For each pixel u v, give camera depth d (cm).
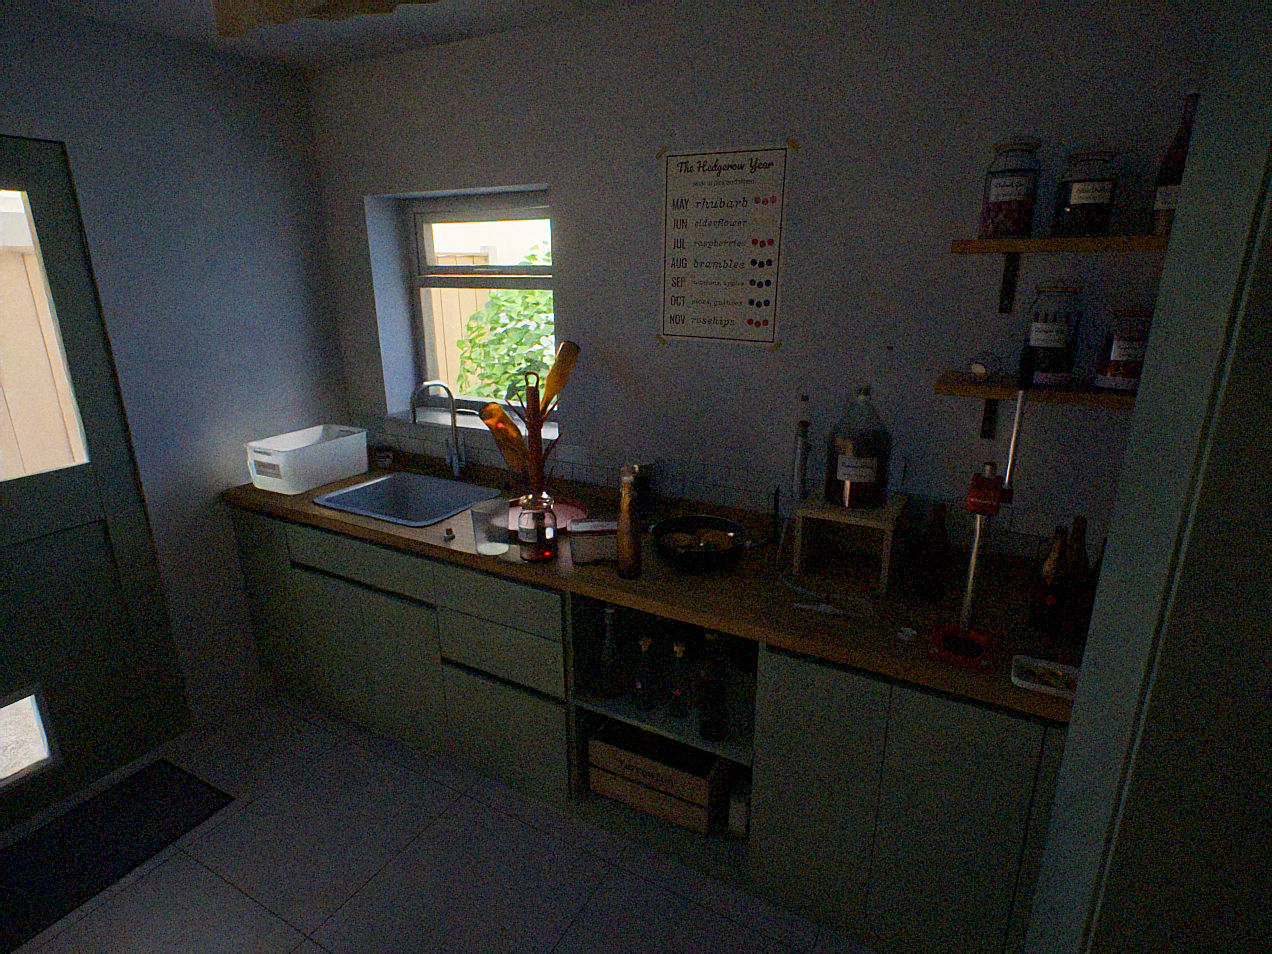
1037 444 182.9
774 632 164.8
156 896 201.5
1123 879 77.9
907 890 167.3
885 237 188.0
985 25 165.8
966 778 152.9
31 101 204.0
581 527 200.1
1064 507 183.6
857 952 183.9
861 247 191.6
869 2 176.1
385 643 244.7
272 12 75.3
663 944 186.3
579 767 217.7
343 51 248.7
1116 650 93.9
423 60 246.3
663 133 210.6
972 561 156.4
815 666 164.0
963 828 156.2
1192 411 73.0
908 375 194.1
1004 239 155.3
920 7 171.1
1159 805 74.2
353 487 269.2
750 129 198.0
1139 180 159.3
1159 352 96.9
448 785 243.2
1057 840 120.6
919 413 195.3
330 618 257.4
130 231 230.2
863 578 191.1
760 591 183.9
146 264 235.6
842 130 186.5
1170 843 74.6
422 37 233.6
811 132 190.4
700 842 201.4
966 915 161.4
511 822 227.0
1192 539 66.7
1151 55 152.9
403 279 299.6
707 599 179.7
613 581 190.1
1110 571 109.0
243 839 221.1
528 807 233.1
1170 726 71.7
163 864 212.2
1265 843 70.3
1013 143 155.5
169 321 244.2
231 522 273.7
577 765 216.4
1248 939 73.3
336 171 280.4
